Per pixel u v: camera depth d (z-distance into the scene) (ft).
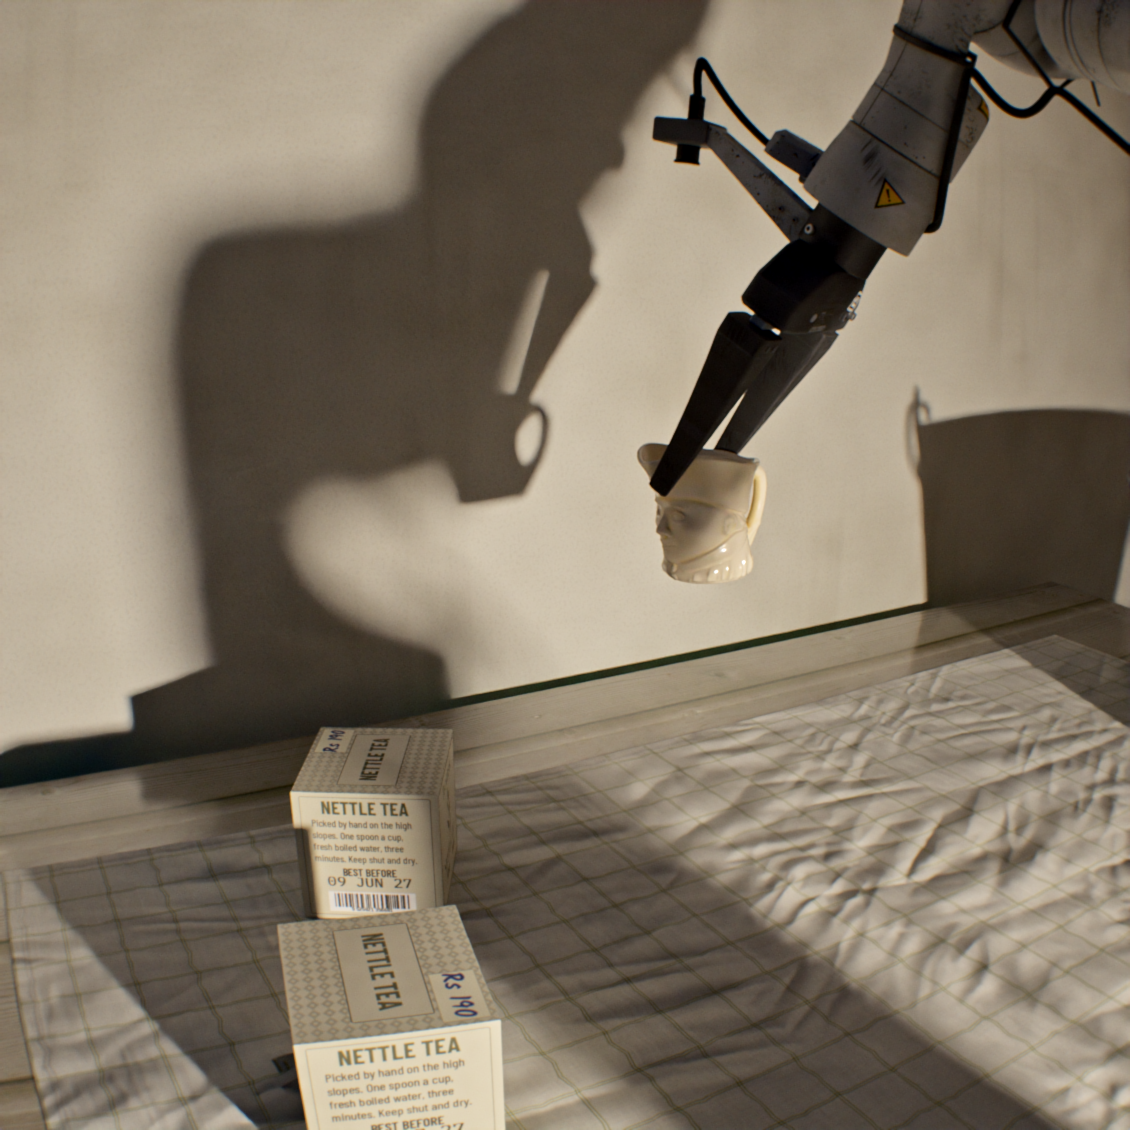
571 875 2.530
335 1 2.868
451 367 3.318
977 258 4.235
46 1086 1.731
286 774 3.008
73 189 2.675
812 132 3.723
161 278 2.854
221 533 3.106
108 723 3.066
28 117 2.560
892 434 4.212
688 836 2.697
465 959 1.718
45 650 2.932
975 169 4.131
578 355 3.506
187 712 3.175
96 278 2.769
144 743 3.131
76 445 2.852
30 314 2.706
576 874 2.534
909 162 1.991
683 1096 1.809
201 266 2.899
